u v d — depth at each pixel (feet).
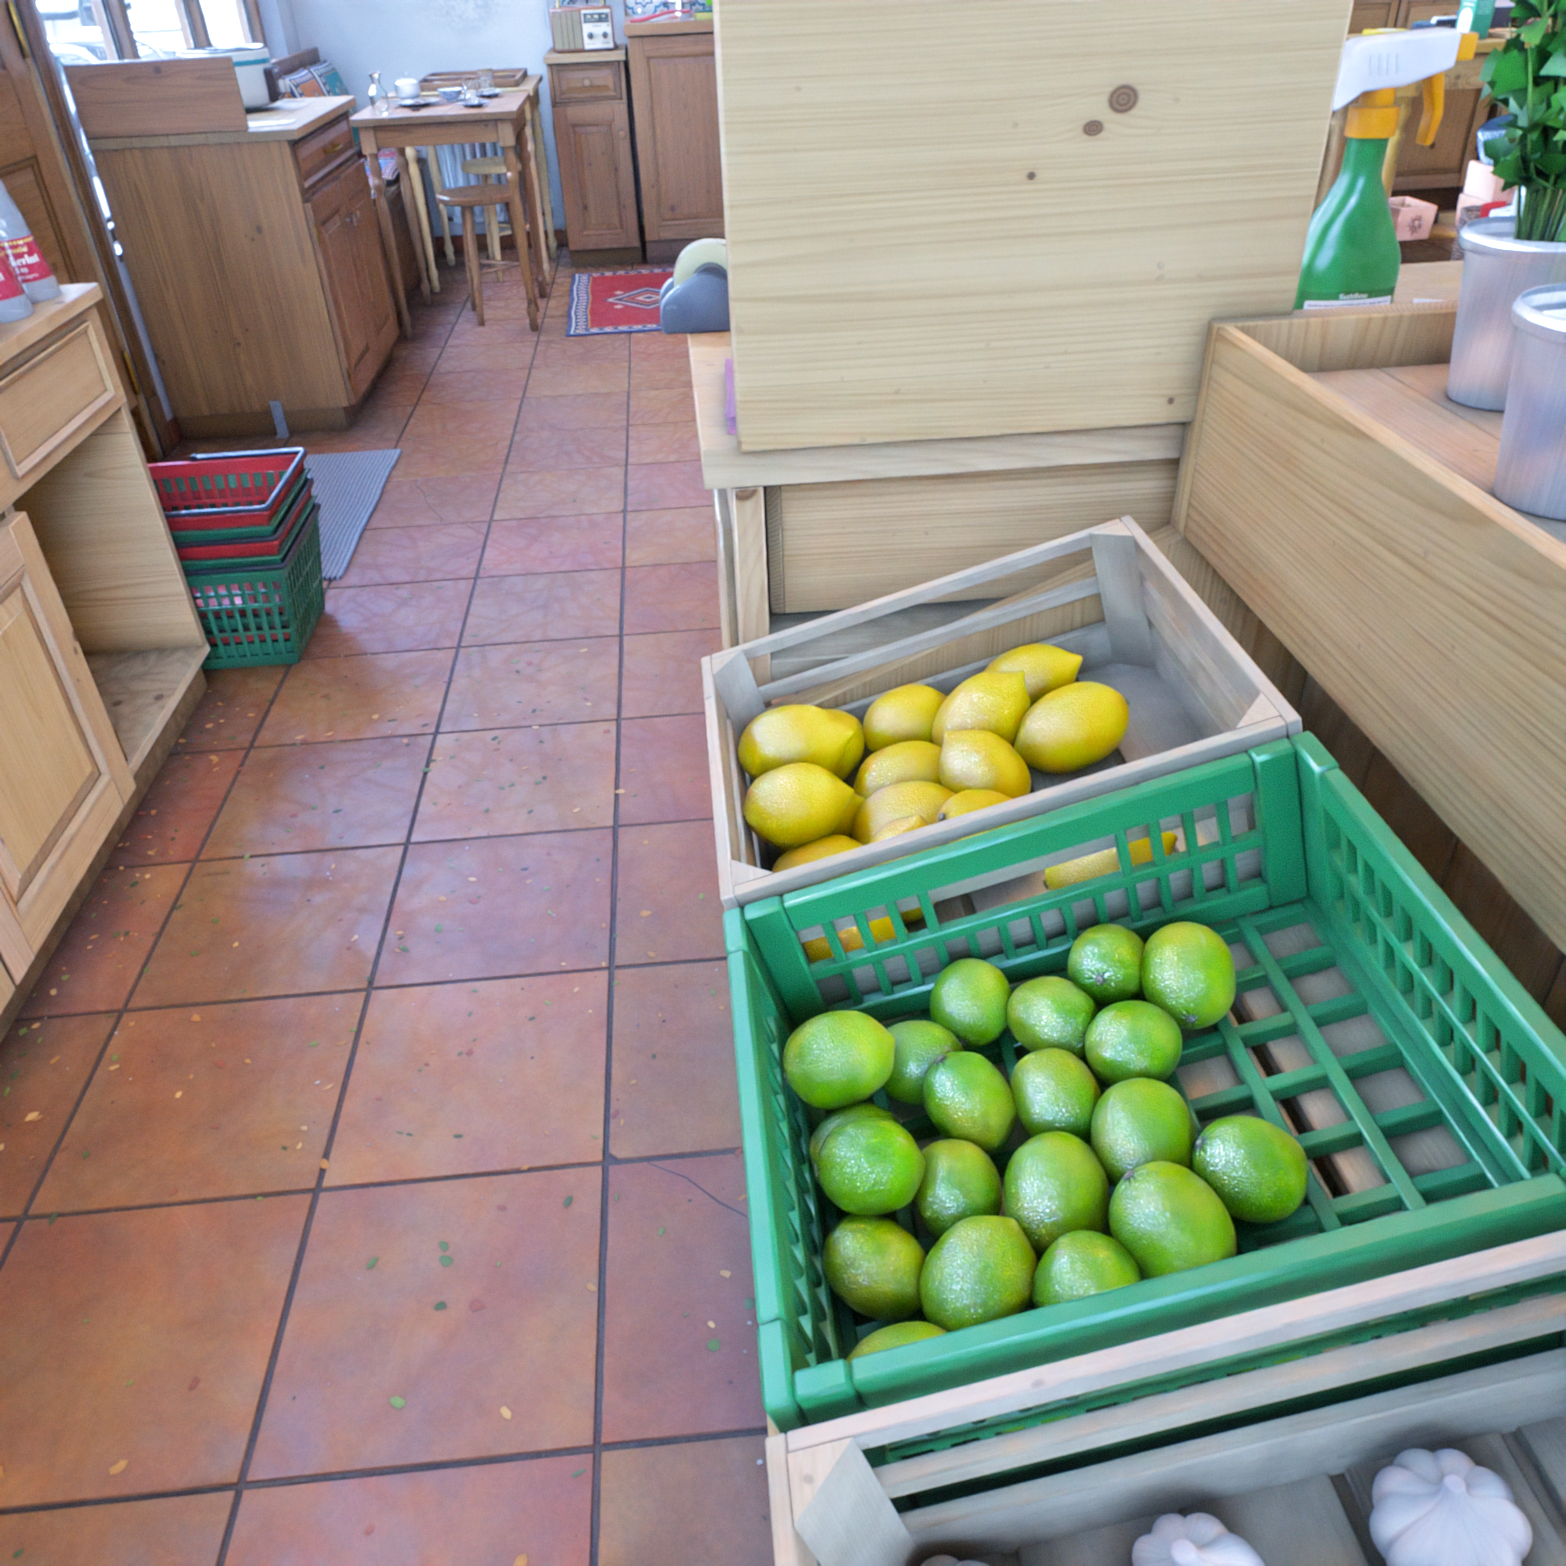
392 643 8.360
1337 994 2.143
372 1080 5.135
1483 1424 1.523
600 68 16.369
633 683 7.786
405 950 5.787
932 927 2.252
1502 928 2.491
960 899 2.630
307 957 5.780
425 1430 3.915
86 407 6.431
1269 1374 1.443
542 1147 4.816
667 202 17.124
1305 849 2.216
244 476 8.312
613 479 10.739
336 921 5.987
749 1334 4.141
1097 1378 1.385
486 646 8.273
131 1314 4.289
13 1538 3.693
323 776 7.042
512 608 8.731
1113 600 2.958
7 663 5.386
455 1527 3.671
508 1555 3.602
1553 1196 1.376
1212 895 2.280
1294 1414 1.591
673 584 8.952
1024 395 2.784
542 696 7.695
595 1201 4.600
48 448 5.977
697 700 7.583
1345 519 2.223
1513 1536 1.381
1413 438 2.400
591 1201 4.601
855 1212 1.904
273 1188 4.704
